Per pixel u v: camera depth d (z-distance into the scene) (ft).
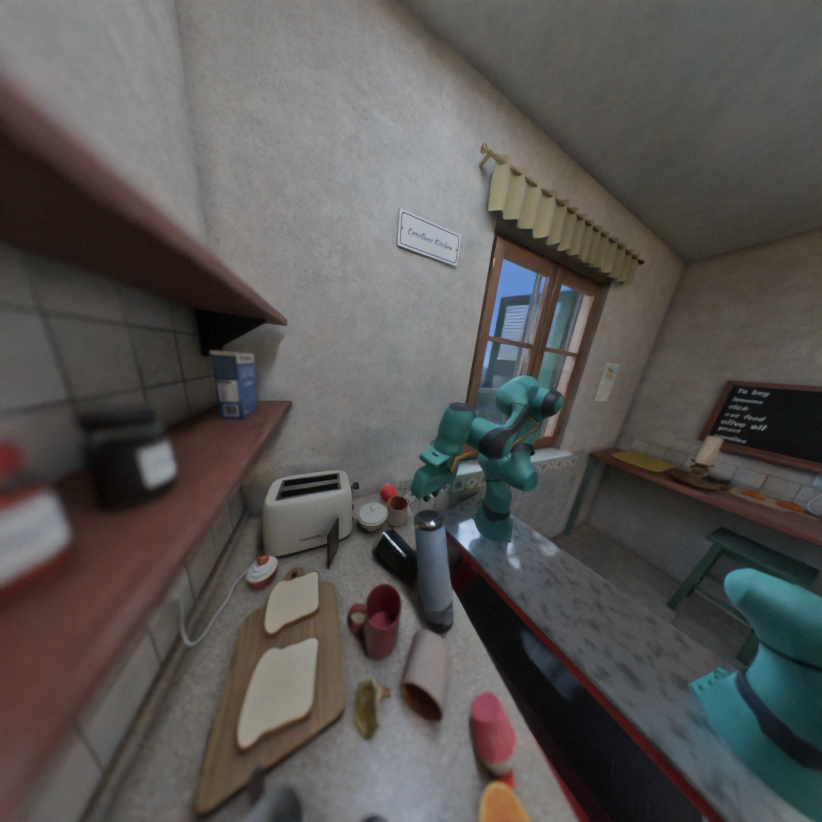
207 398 1.586
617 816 1.765
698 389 4.730
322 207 1.867
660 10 1.641
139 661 1.000
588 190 3.080
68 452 0.732
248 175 1.627
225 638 1.349
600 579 2.425
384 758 0.996
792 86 1.970
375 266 2.176
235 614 1.474
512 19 1.751
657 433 5.322
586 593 2.250
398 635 1.448
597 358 4.436
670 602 4.402
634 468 4.745
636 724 1.422
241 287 0.878
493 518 2.787
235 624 1.422
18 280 0.616
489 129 2.273
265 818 0.777
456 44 1.917
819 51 1.759
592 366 4.440
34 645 0.328
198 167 1.515
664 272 4.610
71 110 0.766
